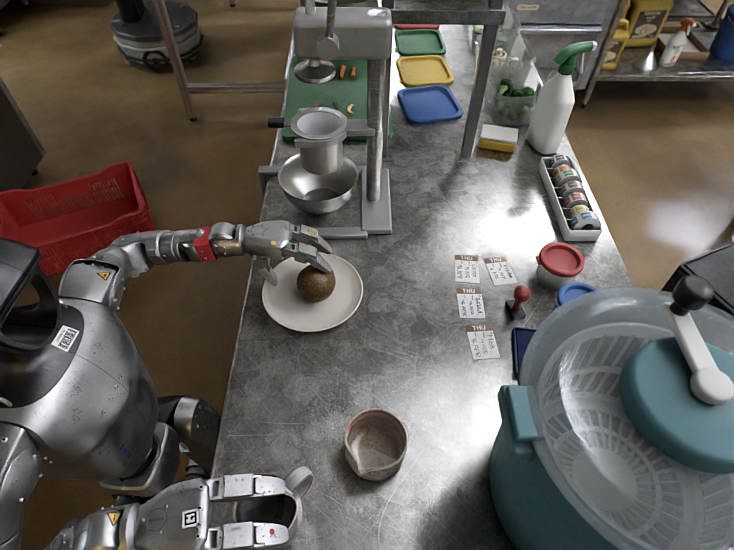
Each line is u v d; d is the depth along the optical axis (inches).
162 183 101.95
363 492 29.60
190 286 84.64
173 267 87.35
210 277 85.95
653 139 113.29
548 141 49.72
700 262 66.87
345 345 36.17
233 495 23.61
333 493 29.55
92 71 130.96
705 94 126.04
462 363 35.29
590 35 105.38
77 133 112.97
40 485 63.52
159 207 97.29
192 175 103.69
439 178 48.51
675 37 112.71
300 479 25.90
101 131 113.55
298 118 40.05
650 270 87.81
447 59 63.95
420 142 52.30
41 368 24.31
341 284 39.46
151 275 86.13
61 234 91.53
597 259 41.81
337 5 62.02
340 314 37.53
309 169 41.39
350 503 29.20
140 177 103.13
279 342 36.29
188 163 106.26
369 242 42.87
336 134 38.67
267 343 36.23
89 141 111.05
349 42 33.41
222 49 139.40
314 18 32.62
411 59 63.47
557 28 103.53
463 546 27.79
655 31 121.04
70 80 127.92
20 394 23.66
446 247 42.56
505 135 50.71
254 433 31.87
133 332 78.56
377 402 33.32
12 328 23.52
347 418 32.58
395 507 29.08
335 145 39.89
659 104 122.84
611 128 115.98
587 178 104.11
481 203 46.21
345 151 51.19
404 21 39.76
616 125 116.79
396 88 59.26
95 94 123.69
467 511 28.97
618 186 102.52
